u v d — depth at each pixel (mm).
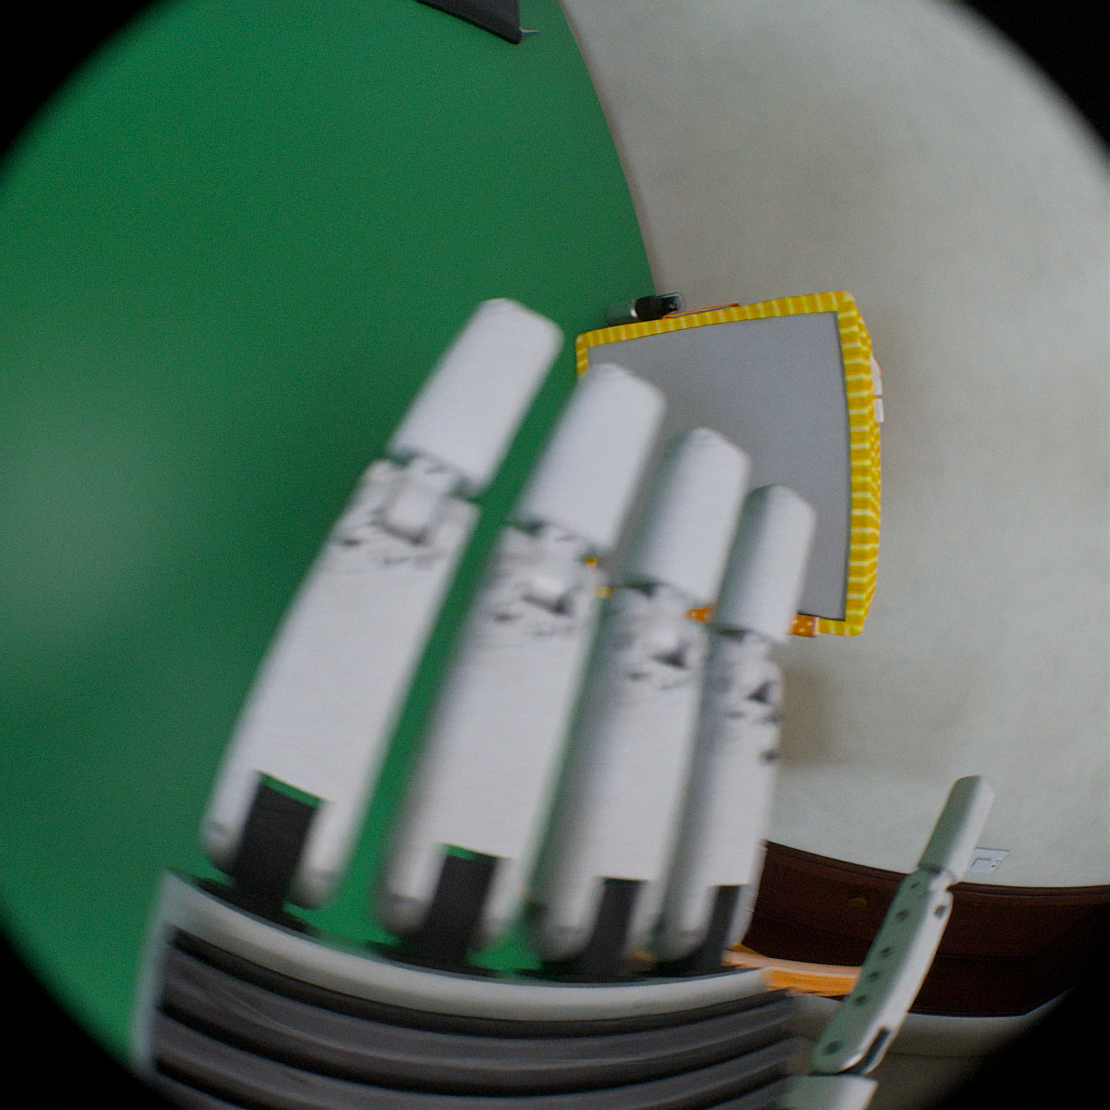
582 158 314
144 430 134
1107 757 234
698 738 67
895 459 398
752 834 58
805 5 176
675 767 57
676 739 59
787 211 355
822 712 575
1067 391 227
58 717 101
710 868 53
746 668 70
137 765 129
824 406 218
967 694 408
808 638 552
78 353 102
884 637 475
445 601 260
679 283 475
